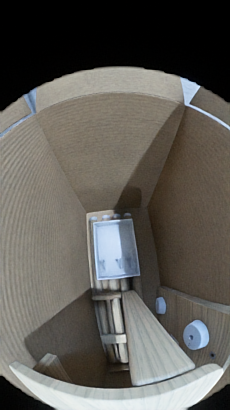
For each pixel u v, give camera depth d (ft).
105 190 0.936
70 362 0.305
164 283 1.008
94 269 1.072
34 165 0.306
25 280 0.274
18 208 0.263
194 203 0.468
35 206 0.365
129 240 1.125
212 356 0.172
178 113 0.225
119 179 0.815
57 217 0.575
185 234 0.606
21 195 0.269
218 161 0.224
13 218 0.242
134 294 0.835
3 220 0.197
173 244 0.781
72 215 0.825
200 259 0.478
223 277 0.311
